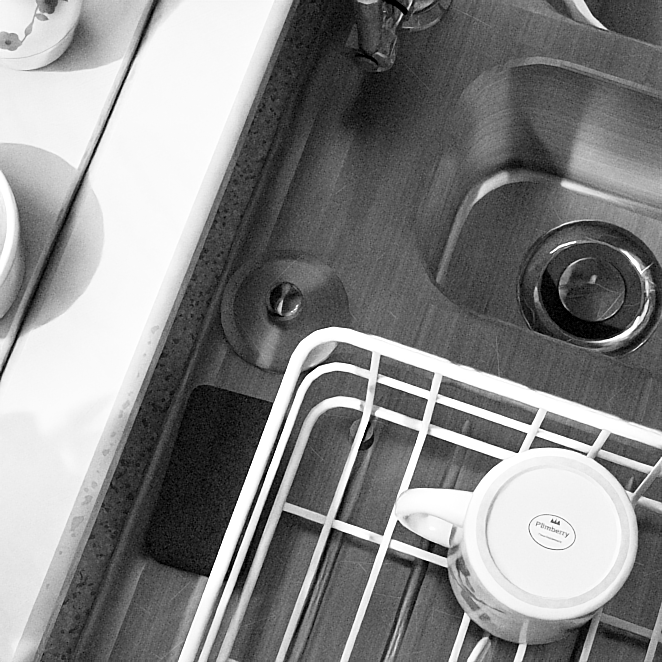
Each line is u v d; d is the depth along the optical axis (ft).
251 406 2.771
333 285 2.908
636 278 3.368
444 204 3.217
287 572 2.817
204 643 2.786
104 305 2.416
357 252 2.947
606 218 3.404
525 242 3.391
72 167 2.473
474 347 2.899
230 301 2.899
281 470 2.864
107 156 2.478
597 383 2.881
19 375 2.389
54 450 2.359
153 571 2.797
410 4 2.870
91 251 2.438
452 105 3.021
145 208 2.456
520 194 3.419
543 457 2.460
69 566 2.338
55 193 2.463
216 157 2.483
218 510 2.725
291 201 2.973
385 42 2.830
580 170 3.369
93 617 2.774
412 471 2.779
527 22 3.064
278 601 2.804
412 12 3.024
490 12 3.070
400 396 2.898
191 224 2.457
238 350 2.881
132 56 2.542
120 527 2.826
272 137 3.014
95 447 2.360
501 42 3.054
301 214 2.966
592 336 3.336
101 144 2.499
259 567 2.735
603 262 3.369
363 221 2.962
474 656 2.239
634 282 3.366
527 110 3.218
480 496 2.447
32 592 2.306
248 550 2.744
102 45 2.526
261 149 3.008
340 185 2.980
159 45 2.526
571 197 3.417
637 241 3.386
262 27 2.533
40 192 2.463
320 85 3.029
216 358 2.893
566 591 2.415
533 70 3.083
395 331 2.907
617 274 3.362
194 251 2.464
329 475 2.861
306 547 2.828
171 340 2.913
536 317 3.344
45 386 2.384
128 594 2.786
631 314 3.348
